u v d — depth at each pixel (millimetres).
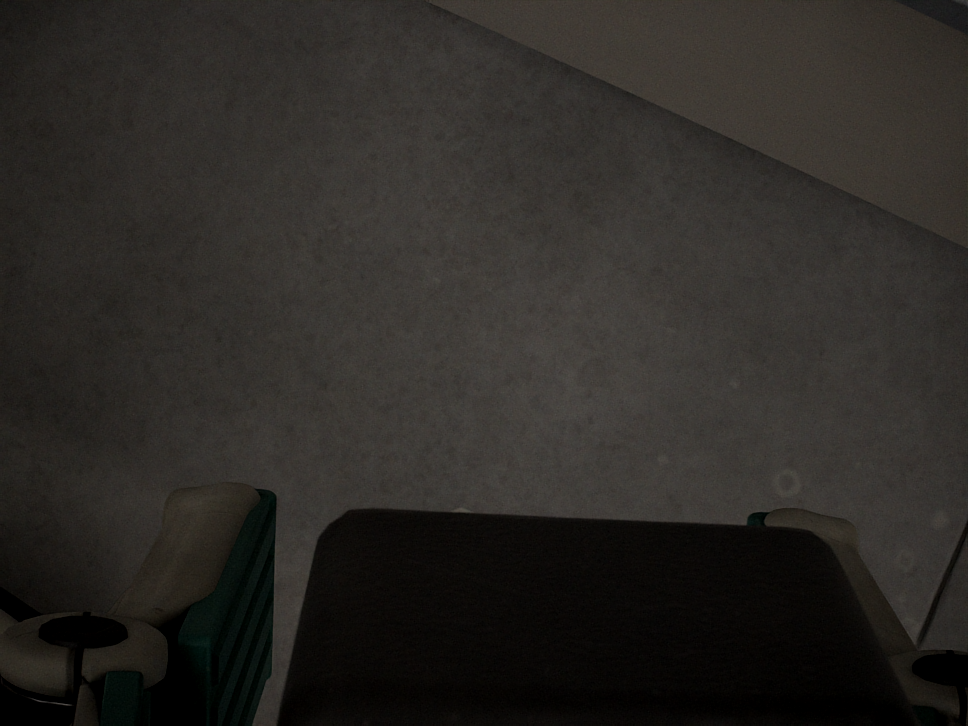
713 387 969
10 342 954
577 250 971
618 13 779
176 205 963
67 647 230
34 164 961
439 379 963
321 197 967
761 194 978
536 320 967
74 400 953
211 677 240
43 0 968
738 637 124
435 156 971
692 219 975
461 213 970
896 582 965
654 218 974
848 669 120
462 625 124
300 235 965
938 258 980
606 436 964
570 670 118
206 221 963
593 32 815
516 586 131
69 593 945
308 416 958
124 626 236
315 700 114
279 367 959
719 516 964
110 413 953
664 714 114
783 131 831
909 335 976
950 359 976
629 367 968
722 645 122
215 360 958
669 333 970
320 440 957
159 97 967
